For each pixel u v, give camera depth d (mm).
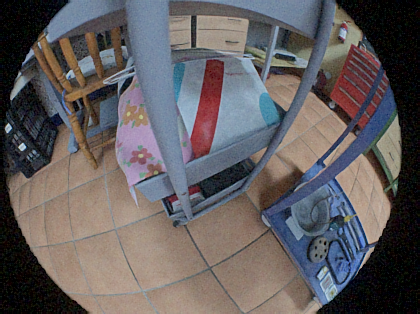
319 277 222
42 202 440
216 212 553
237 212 552
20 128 304
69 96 347
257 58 1139
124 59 441
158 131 99
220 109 239
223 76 255
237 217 539
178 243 468
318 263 272
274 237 473
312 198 448
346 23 451
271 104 287
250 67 295
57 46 281
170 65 70
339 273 195
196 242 474
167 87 76
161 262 411
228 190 460
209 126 230
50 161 627
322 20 75
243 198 591
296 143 801
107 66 442
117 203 547
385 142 450
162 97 78
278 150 763
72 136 695
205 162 219
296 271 351
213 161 230
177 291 335
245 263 414
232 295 323
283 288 309
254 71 296
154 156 215
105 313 165
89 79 407
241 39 994
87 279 272
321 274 227
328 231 348
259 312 244
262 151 753
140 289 318
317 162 554
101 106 797
